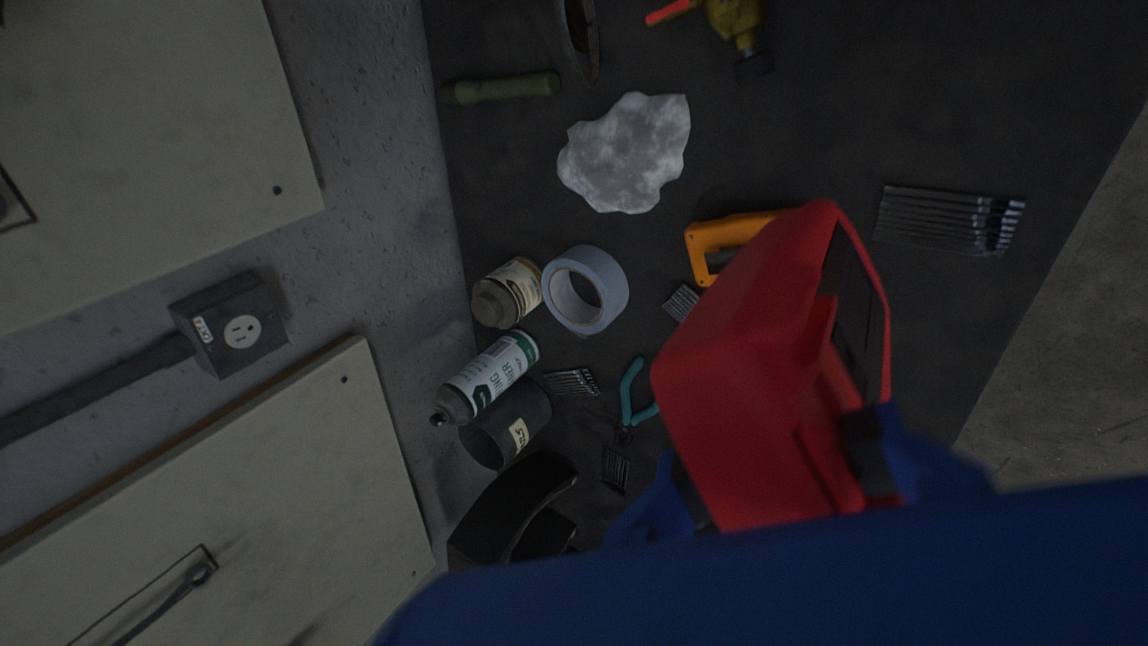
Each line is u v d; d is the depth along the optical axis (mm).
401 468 895
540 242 757
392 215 774
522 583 132
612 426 871
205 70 497
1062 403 1284
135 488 556
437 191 832
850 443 137
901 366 557
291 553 753
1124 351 1169
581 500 1036
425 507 1051
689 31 510
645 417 797
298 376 685
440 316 923
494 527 853
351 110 672
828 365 161
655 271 672
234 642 718
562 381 875
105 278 481
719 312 156
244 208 561
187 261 532
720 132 542
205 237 539
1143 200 1037
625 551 127
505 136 698
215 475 624
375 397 798
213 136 518
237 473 646
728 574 107
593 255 686
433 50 693
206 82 500
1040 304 1209
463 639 125
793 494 131
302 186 606
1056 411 1300
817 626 90
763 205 554
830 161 498
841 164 494
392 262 800
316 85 626
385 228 770
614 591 117
